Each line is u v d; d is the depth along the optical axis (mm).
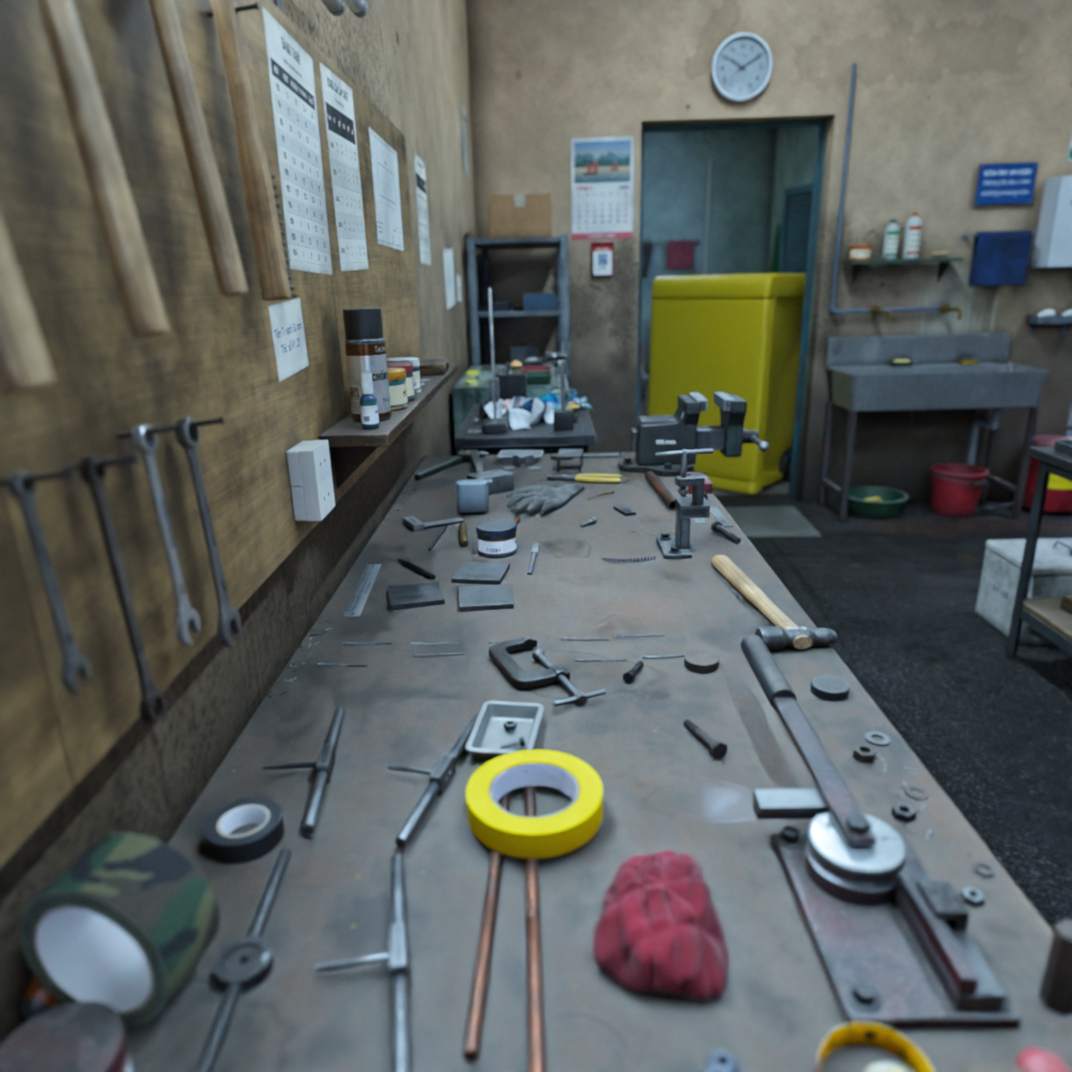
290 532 1003
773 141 7867
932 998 516
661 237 8170
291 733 859
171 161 702
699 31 3946
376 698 926
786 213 7004
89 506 566
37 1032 464
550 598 1199
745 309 4617
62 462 536
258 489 896
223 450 801
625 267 4306
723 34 3948
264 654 997
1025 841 1898
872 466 4630
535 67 4010
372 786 765
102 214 505
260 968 552
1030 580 2713
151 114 668
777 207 7847
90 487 533
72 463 547
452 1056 497
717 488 5064
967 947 536
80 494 555
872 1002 509
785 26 3932
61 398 536
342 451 1209
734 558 1344
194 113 644
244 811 711
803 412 4653
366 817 721
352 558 1449
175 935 507
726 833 687
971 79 3990
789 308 4750
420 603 1180
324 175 1192
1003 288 4304
